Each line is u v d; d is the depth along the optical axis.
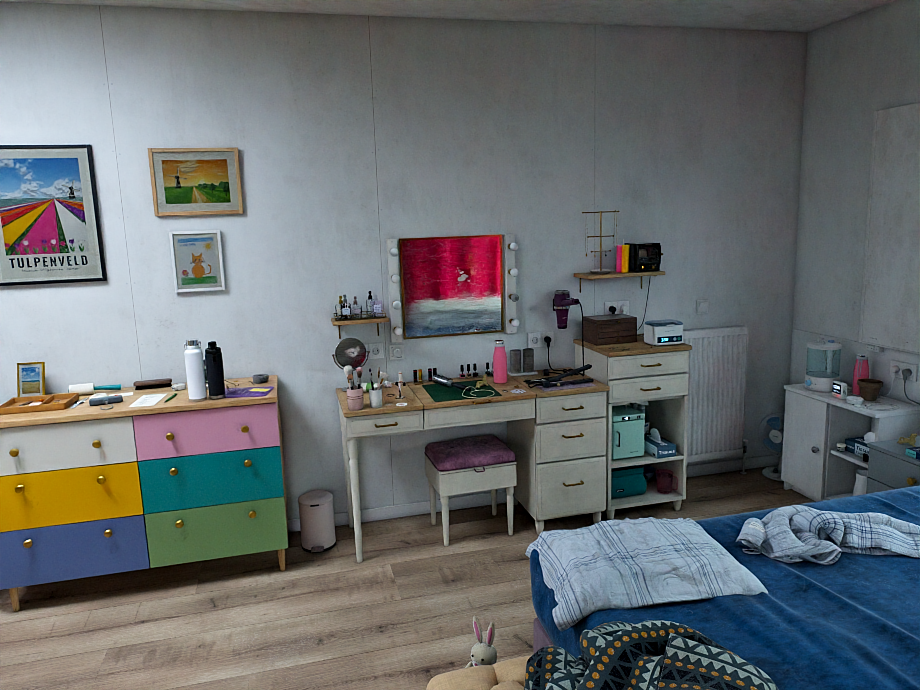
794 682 1.479
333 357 3.448
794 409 3.789
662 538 1.985
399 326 3.559
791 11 3.486
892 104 3.412
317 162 3.359
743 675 1.022
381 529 3.606
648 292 3.903
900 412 3.289
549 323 3.797
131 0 2.979
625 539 1.993
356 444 3.162
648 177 3.808
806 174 4.000
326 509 3.366
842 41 3.680
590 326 3.668
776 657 1.564
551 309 3.787
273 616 2.838
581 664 1.176
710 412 4.036
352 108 3.360
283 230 3.369
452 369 3.699
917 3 3.242
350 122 3.368
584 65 3.617
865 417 3.623
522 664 1.869
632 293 3.895
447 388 3.457
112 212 3.168
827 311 3.921
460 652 2.560
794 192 4.055
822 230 3.913
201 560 3.056
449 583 3.048
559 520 3.641
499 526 3.594
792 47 3.903
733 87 3.850
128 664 2.556
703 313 4.031
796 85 3.947
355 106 3.362
